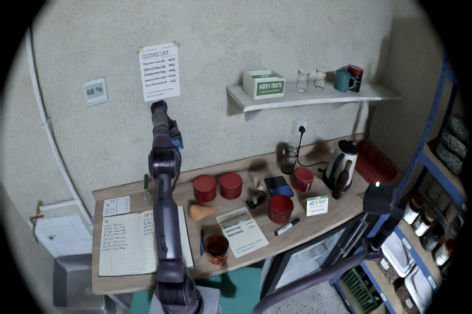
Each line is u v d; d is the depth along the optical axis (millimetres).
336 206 995
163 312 533
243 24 772
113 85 726
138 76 749
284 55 909
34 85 515
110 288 638
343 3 816
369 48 1030
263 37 830
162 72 777
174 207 485
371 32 966
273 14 779
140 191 1032
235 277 814
